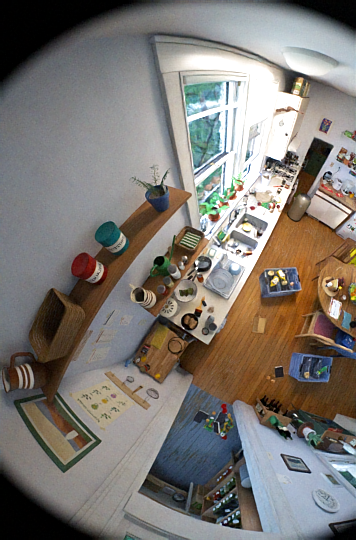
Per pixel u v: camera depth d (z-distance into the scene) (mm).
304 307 2450
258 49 272
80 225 447
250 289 2603
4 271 228
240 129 1012
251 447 877
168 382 1514
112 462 318
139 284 1041
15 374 234
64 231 396
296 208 2818
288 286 2238
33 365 331
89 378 781
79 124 226
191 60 264
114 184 485
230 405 1930
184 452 1588
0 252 201
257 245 1919
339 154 1818
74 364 679
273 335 2313
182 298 1606
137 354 1468
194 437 1715
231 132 1059
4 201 164
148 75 244
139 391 1042
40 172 221
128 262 566
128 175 515
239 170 1477
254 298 2545
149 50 157
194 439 1699
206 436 1722
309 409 1784
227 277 1484
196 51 232
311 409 1778
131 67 183
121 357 1271
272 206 2015
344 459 713
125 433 542
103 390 773
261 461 683
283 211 3238
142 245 592
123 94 251
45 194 271
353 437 928
